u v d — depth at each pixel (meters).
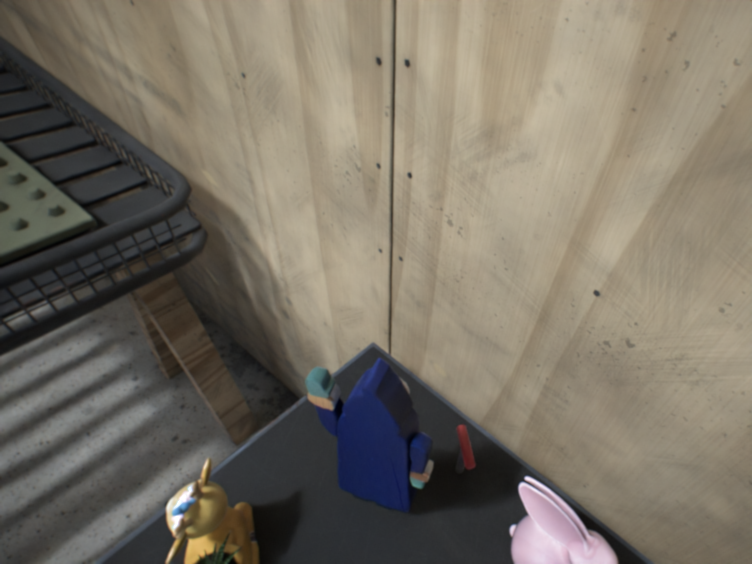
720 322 0.491
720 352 0.510
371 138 0.664
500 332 0.726
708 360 0.525
